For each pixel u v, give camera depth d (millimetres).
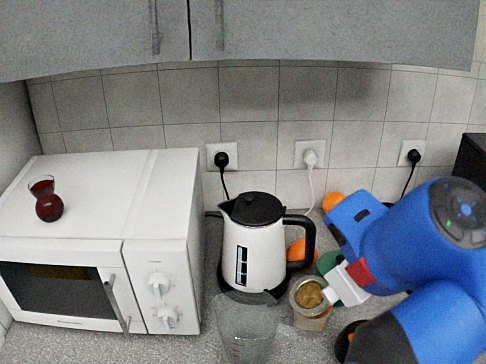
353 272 392
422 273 288
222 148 996
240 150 1011
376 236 350
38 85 878
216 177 1055
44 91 889
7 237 613
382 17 518
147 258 606
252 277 790
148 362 687
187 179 774
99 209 688
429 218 259
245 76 898
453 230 246
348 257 401
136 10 505
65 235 622
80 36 520
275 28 530
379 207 412
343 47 547
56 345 700
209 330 762
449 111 954
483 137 799
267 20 523
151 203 704
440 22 517
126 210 686
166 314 663
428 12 508
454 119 968
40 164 844
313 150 1005
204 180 1060
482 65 871
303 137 994
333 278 456
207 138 988
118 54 542
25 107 882
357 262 371
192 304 675
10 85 795
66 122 943
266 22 525
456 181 272
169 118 953
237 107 943
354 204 418
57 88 887
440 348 236
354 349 275
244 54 552
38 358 663
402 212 295
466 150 811
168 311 669
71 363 666
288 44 544
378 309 788
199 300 761
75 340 718
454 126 981
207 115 952
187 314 693
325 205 1056
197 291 732
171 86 905
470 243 241
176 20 518
